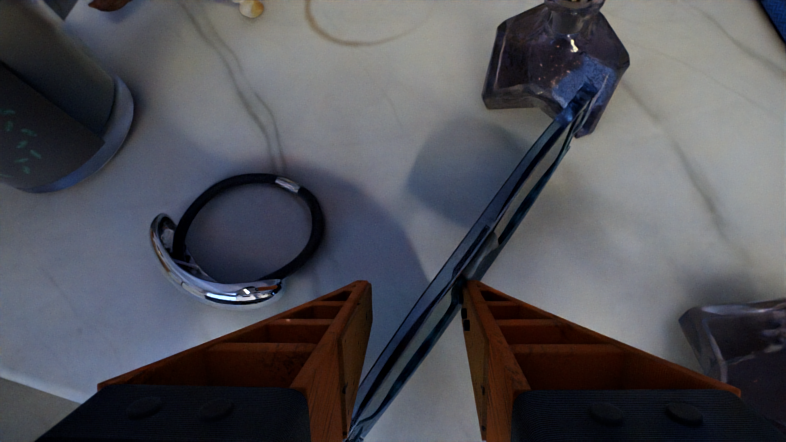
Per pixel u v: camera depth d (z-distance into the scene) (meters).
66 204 0.201
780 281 0.148
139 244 0.187
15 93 0.158
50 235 0.195
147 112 0.217
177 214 0.191
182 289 0.160
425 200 0.178
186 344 0.167
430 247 0.170
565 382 0.077
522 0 0.215
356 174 0.187
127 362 0.167
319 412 0.070
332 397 0.080
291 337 0.093
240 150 0.200
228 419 0.056
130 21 0.247
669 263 0.156
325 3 0.232
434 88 0.200
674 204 0.164
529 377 0.077
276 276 0.165
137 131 0.213
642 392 0.060
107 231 0.192
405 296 0.163
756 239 0.155
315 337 0.093
